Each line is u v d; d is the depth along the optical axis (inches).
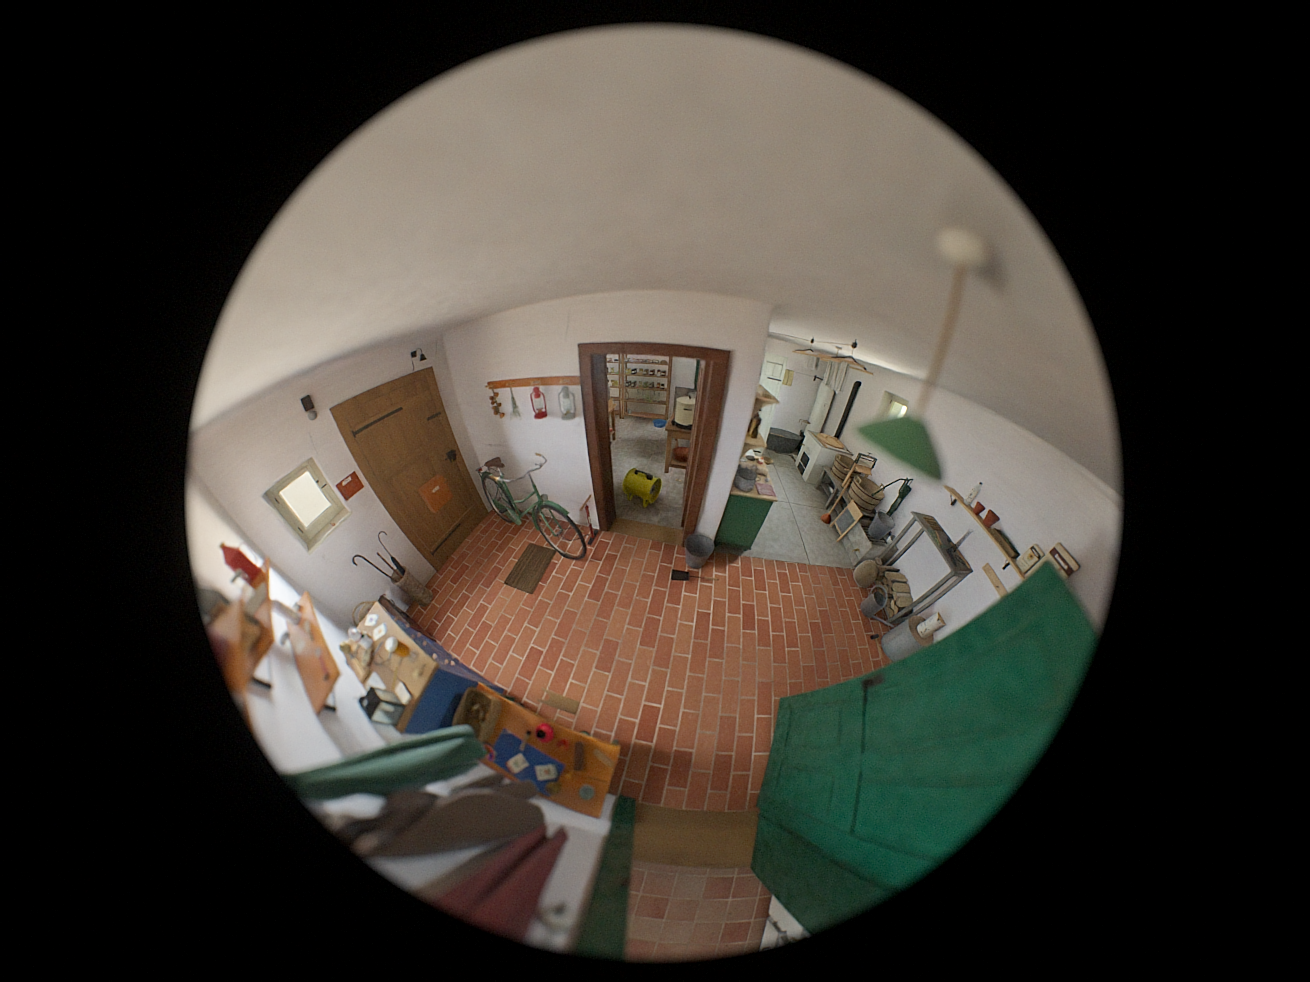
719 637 67.88
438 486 70.99
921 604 53.32
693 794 29.07
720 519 86.57
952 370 23.85
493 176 4.24
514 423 79.03
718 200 9.04
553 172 5.49
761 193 7.11
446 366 65.50
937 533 49.08
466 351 62.04
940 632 39.24
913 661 16.88
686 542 90.49
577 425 74.35
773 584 84.23
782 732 37.58
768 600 78.56
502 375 66.81
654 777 33.30
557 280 31.83
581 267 26.33
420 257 9.23
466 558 84.32
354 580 36.93
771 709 46.88
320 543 25.68
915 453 9.37
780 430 189.19
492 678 49.28
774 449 183.59
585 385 63.95
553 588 79.65
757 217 10.25
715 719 46.48
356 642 21.66
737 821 21.20
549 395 69.07
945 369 26.52
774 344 147.68
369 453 41.83
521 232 12.28
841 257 11.72
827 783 15.48
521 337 57.30
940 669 11.72
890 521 77.84
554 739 30.31
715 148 3.98
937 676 11.70
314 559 23.27
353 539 38.09
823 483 137.63
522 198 7.33
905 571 67.81
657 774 34.02
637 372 195.99
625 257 23.32
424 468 66.00
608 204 10.22
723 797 27.58
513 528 102.05
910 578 63.70
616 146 4.11
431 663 26.68
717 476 75.01
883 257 8.25
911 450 9.55
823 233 9.30
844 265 12.92
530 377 65.58
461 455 84.42
